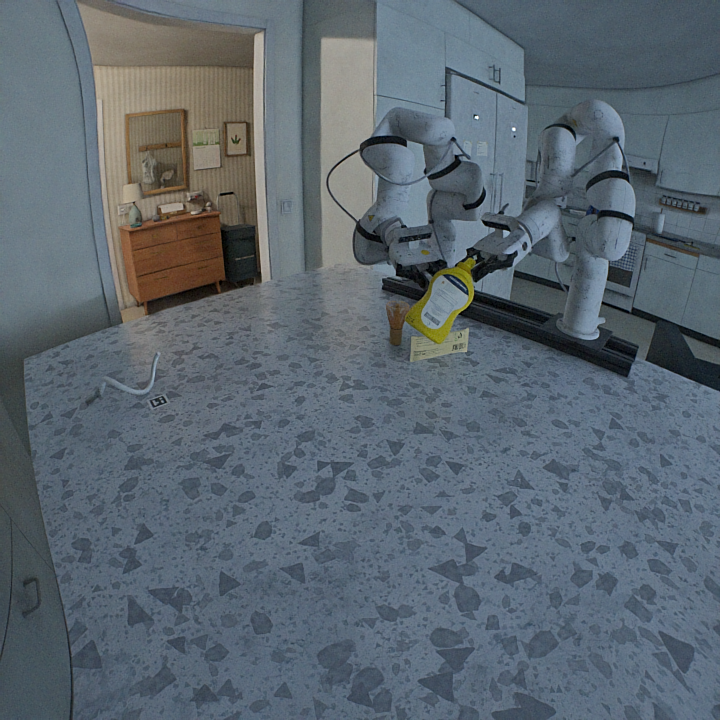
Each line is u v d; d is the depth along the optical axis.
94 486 0.528
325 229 2.261
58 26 1.110
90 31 1.902
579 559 0.421
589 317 0.903
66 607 0.338
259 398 0.770
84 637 0.312
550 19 1.818
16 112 1.112
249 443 0.649
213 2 1.421
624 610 0.340
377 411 0.735
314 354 0.936
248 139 3.833
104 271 1.643
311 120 2.034
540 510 0.508
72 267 1.526
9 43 1.053
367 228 0.991
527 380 0.831
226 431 0.675
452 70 1.978
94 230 1.535
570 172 0.776
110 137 2.826
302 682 0.304
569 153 0.751
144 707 0.266
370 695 0.292
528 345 0.986
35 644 0.688
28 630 0.686
